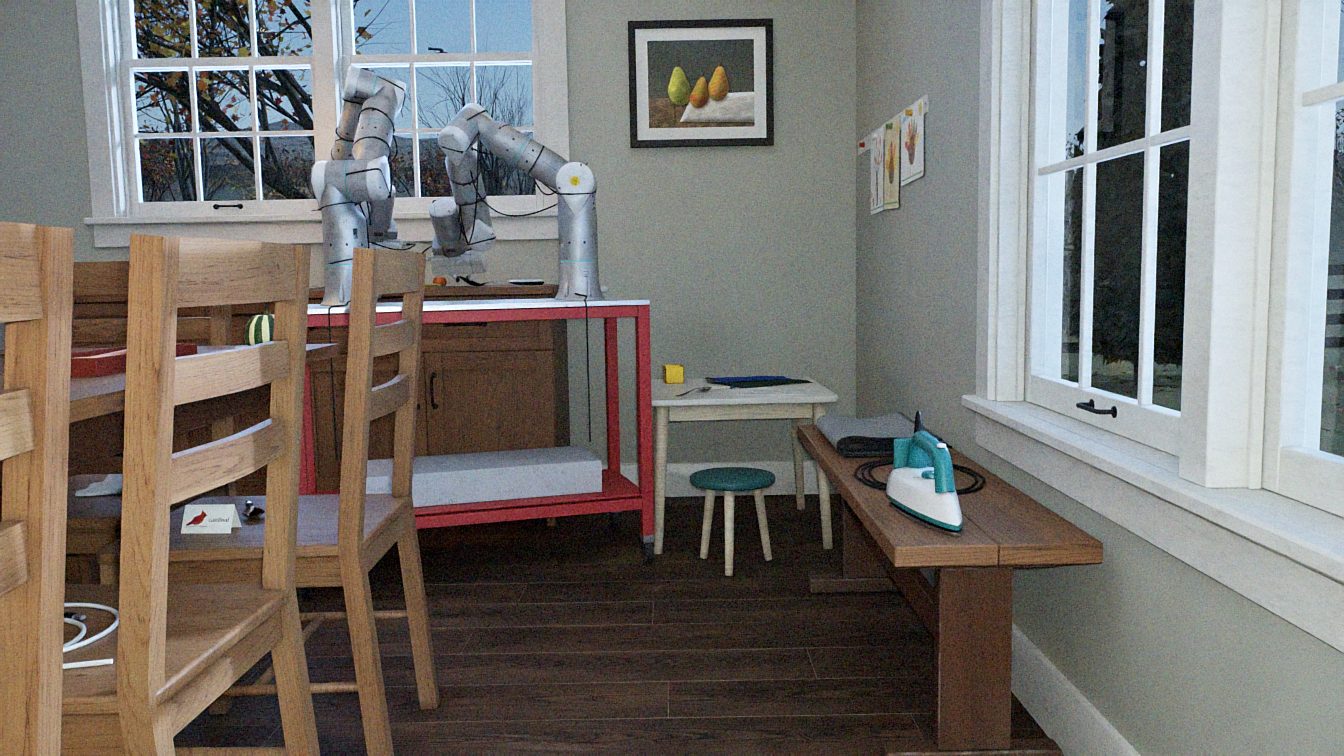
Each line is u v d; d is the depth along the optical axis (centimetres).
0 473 116.8
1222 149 129.9
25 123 391.7
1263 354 131.5
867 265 374.0
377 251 166.6
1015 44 217.3
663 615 265.8
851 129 392.6
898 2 315.4
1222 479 134.4
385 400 180.7
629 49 386.8
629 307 303.2
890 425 267.4
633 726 201.1
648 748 191.7
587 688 219.9
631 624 259.5
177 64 395.2
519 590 289.0
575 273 314.3
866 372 379.8
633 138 390.2
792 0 387.6
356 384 166.7
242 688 172.1
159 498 107.5
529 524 365.0
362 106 309.8
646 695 215.7
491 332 352.6
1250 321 132.2
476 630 257.1
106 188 392.5
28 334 82.4
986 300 225.9
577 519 371.1
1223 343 132.5
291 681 146.9
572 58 389.6
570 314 298.0
